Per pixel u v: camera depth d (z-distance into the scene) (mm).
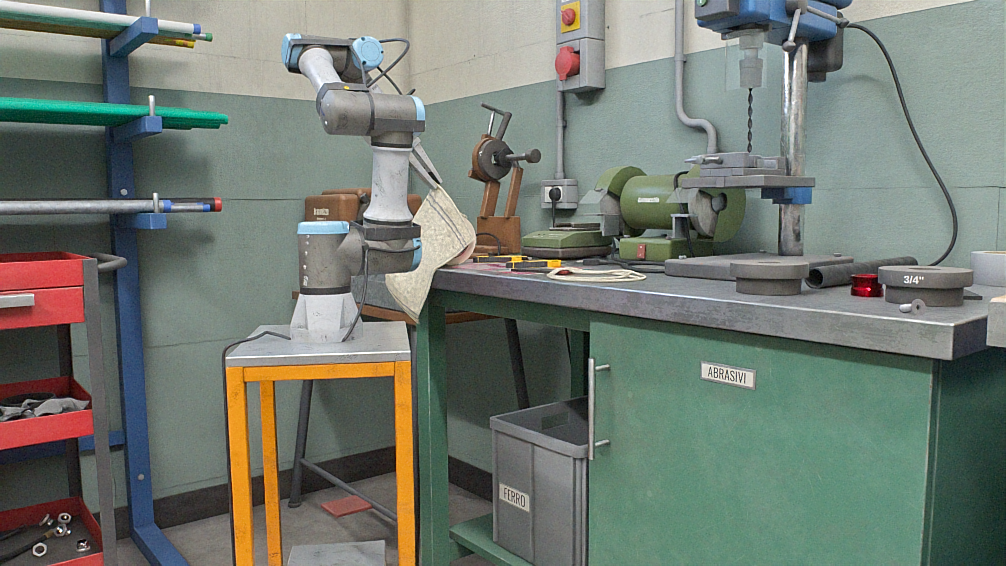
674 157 1884
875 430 925
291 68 1437
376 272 1392
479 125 2489
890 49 1458
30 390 2039
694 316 1091
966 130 1364
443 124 2647
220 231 2415
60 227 2131
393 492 2668
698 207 1584
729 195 1626
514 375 2205
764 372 1042
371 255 1360
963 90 1362
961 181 1377
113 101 2138
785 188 1409
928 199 1424
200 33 2117
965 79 1358
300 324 1334
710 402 1115
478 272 1506
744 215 1740
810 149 1603
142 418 2248
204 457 2432
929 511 899
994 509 1032
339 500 2171
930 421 876
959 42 1361
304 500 2597
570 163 2171
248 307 2489
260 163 2479
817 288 1166
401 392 1237
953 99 1377
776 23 1311
